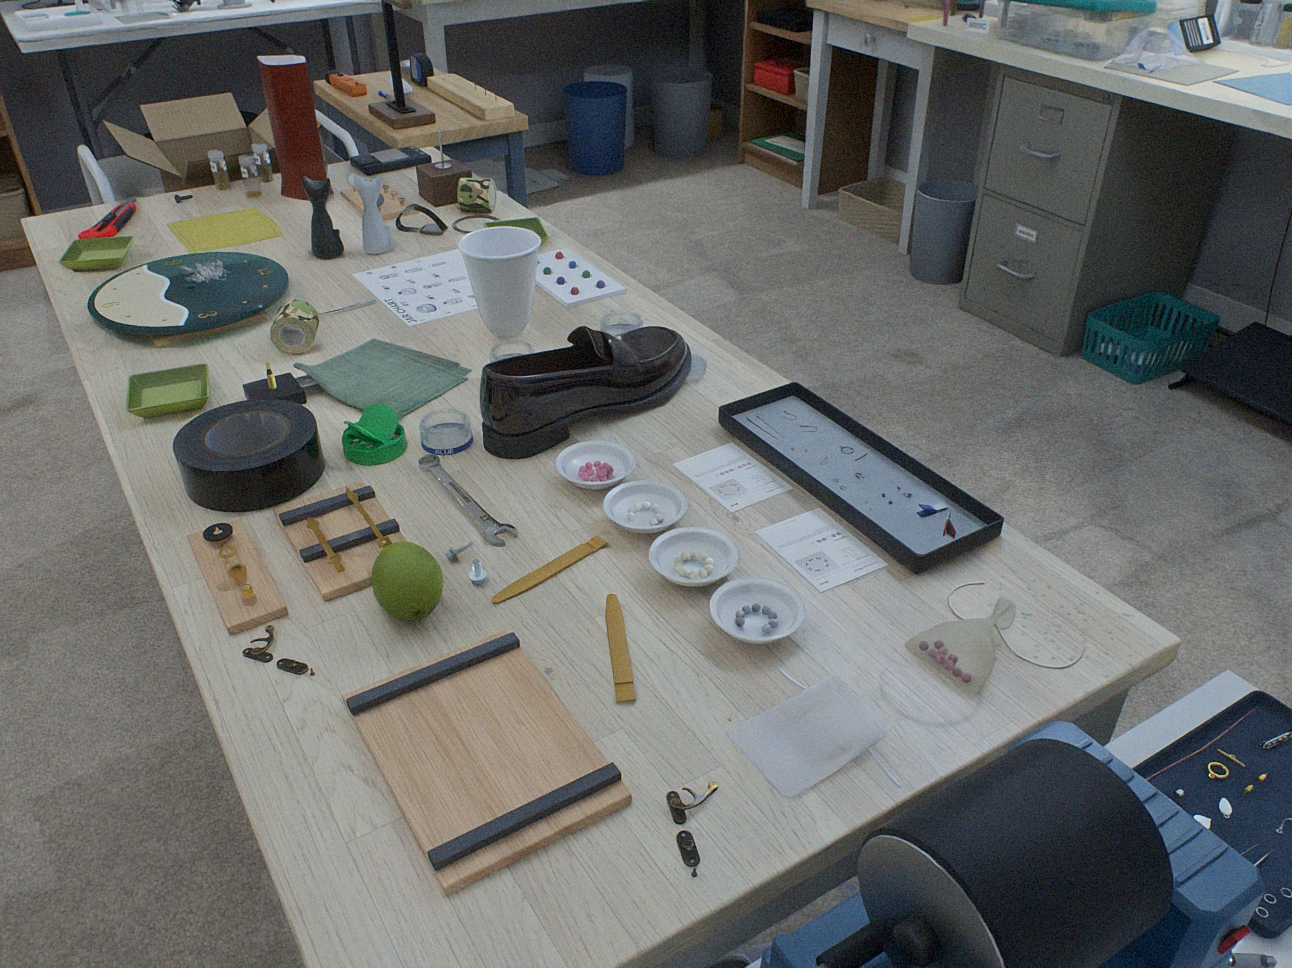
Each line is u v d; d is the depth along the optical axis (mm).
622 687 830
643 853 707
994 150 2872
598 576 945
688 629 887
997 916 489
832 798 743
